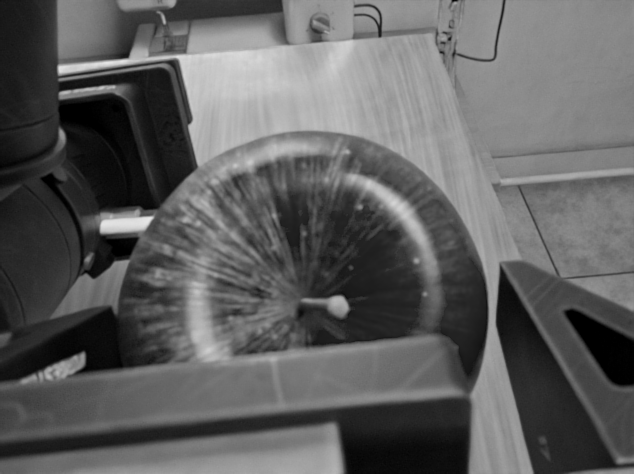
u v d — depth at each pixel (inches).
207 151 16.48
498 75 46.48
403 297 3.54
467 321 3.58
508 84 47.24
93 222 6.87
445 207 3.80
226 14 40.68
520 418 4.06
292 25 33.44
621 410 2.83
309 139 3.90
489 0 41.36
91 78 7.76
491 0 41.37
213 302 3.55
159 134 8.14
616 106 49.93
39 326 3.67
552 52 45.17
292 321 3.95
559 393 3.22
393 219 3.58
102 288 13.33
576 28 43.67
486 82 46.92
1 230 5.14
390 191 3.63
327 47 19.96
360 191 3.62
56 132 5.25
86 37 41.23
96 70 8.36
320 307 3.46
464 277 3.61
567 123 51.02
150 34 37.31
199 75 19.19
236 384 1.97
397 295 3.56
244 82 18.77
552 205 54.02
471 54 44.75
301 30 33.66
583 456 2.98
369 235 3.62
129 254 8.23
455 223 3.78
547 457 3.57
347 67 19.04
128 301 3.73
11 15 4.21
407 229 3.57
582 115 50.43
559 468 3.37
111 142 8.00
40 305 5.51
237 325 3.59
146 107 7.85
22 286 5.15
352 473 2.05
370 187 3.63
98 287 13.35
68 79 7.77
